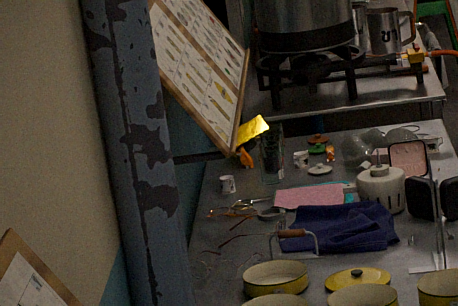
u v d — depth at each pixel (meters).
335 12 4.165
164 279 2.448
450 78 7.794
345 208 3.311
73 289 2.024
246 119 4.186
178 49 3.065
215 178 3.816
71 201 2.090
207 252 3.249
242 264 3.040
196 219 3.496
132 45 2.334
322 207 3.325
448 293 2.777
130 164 2.388
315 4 4.131
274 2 4.155
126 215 2.427
